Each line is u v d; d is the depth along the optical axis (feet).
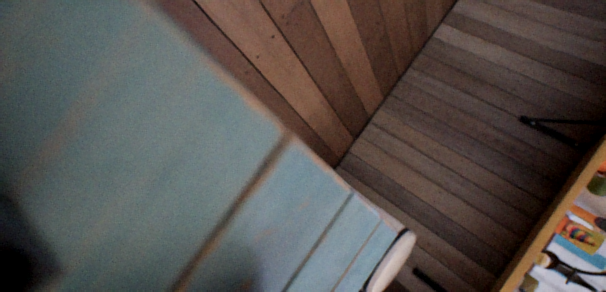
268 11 3.784
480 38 6.820
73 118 0.249
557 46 6.327
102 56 0.242
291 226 0.600
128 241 0.345
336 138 6.457
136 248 0.357
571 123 5.328
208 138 0.352
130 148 0.294
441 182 6.290
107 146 0.278
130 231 0.340
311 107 5.322
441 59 6.950
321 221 0.690
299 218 0.608
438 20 7.095
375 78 6.380
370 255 1.154
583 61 6.119
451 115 6.577
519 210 5.788
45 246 0.221
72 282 0.321
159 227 0.366
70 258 0.306
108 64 0.247
